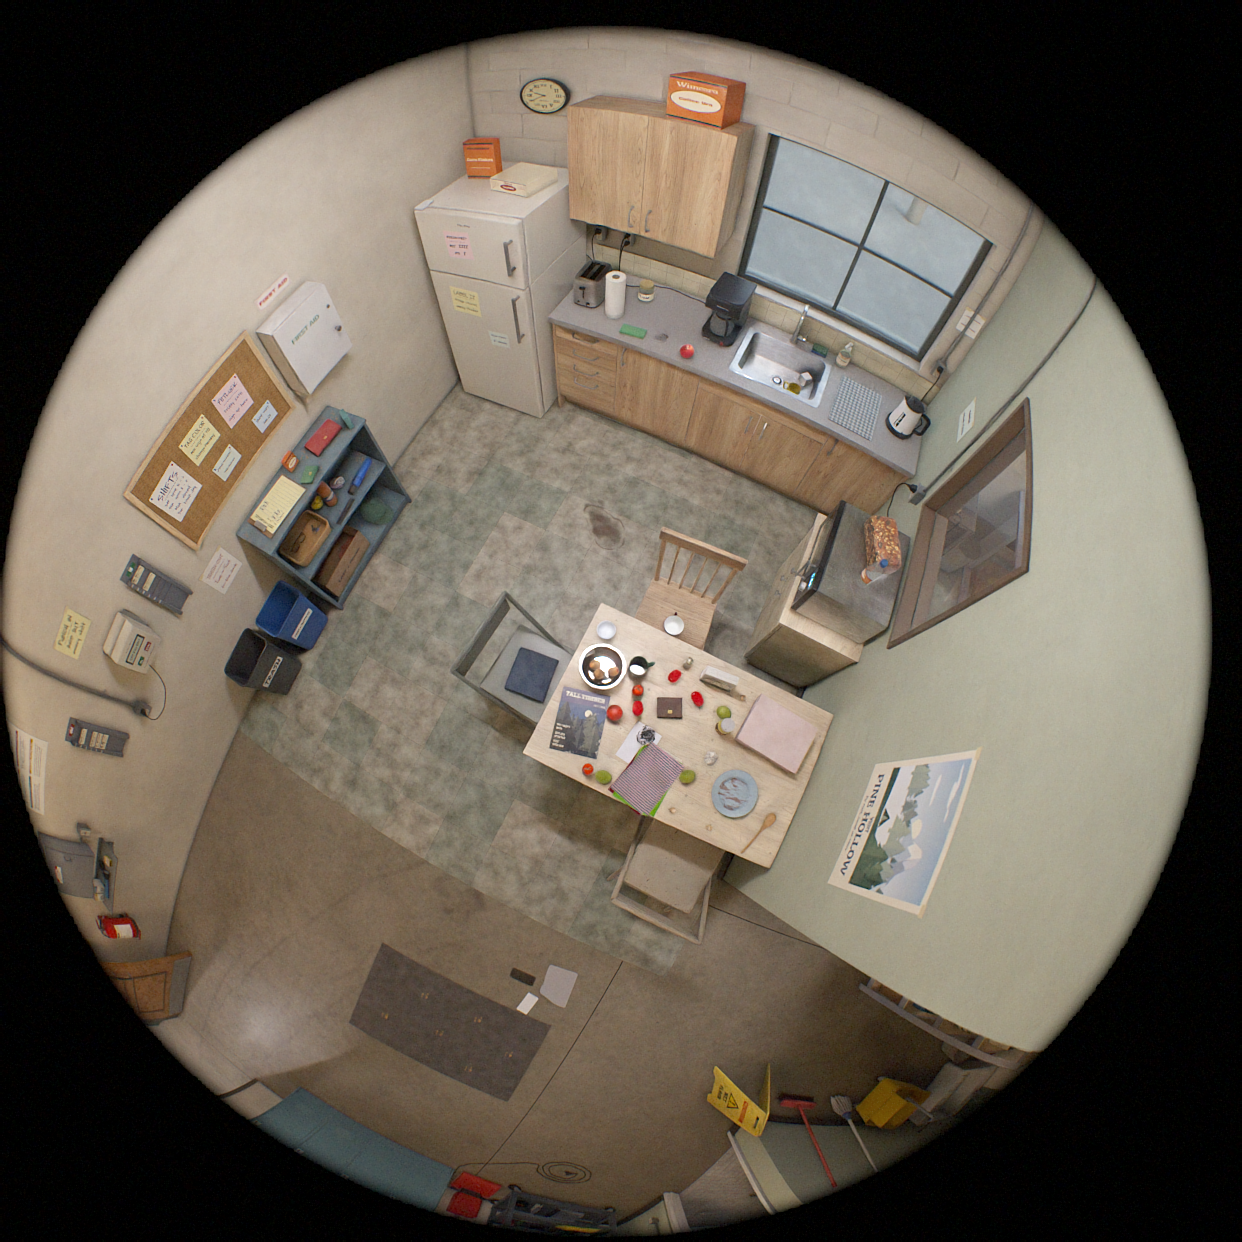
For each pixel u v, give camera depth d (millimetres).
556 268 2614
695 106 1420
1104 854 550
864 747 1891
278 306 1861
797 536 3418
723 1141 2279
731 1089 2236
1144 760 537
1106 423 877
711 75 1297
